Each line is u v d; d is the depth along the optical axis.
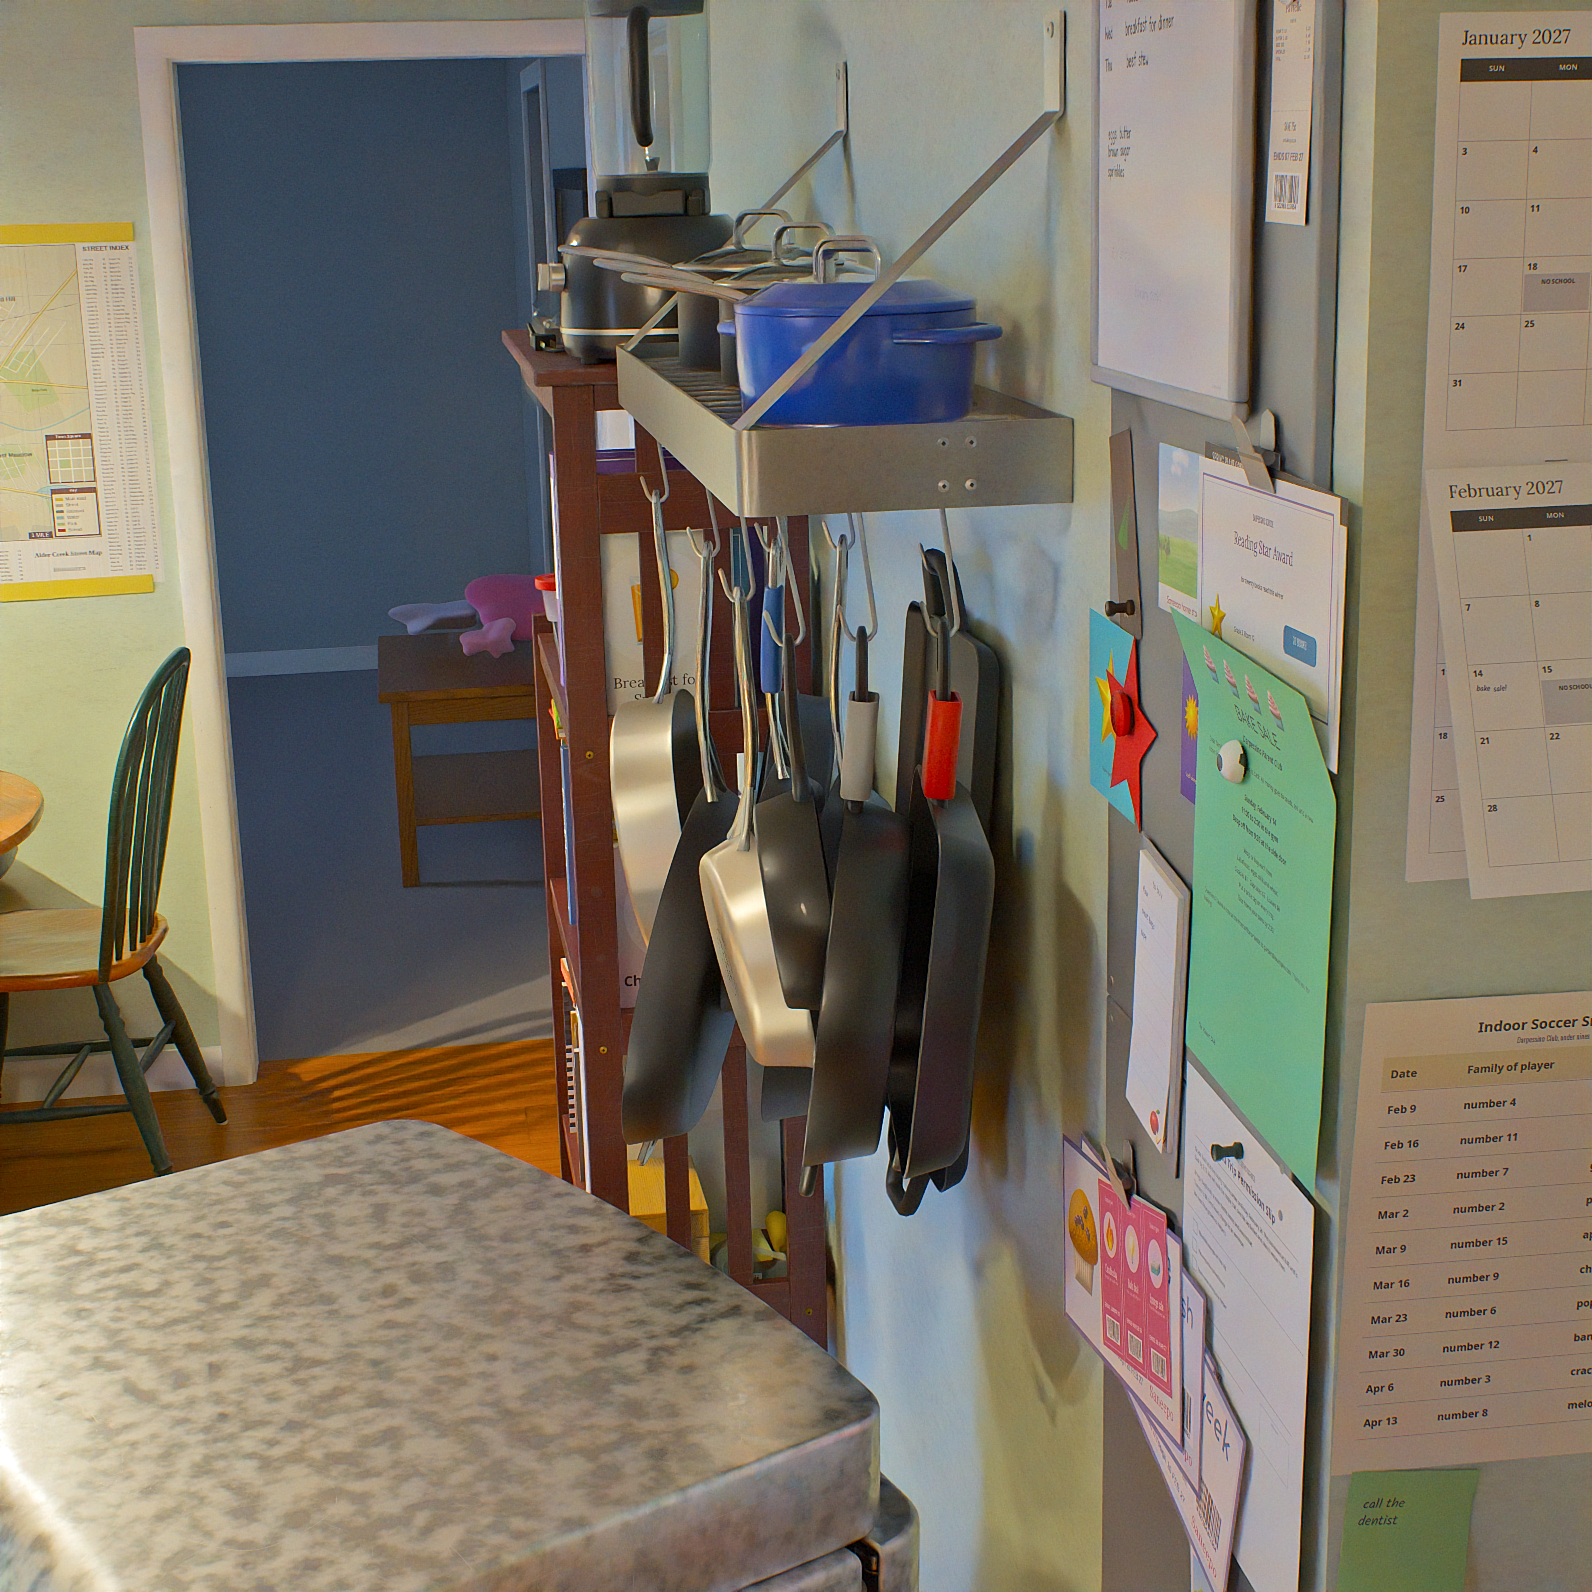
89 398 4.665
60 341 4.630
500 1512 1.572
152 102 4.541
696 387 2.200
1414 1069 1.293
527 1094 4.938
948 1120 1.725
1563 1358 1.357
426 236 8.868
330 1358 1.783
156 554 4.756
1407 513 1.223
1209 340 1.358
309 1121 4.824
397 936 5.981
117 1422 1.691
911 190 2.204
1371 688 1.242
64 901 4.889
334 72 8.680
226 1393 1.732
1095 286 1.562
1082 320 1.689
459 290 8.933
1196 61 1.348
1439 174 1.176
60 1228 2.012
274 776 7.604
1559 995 1.294
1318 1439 1.365
